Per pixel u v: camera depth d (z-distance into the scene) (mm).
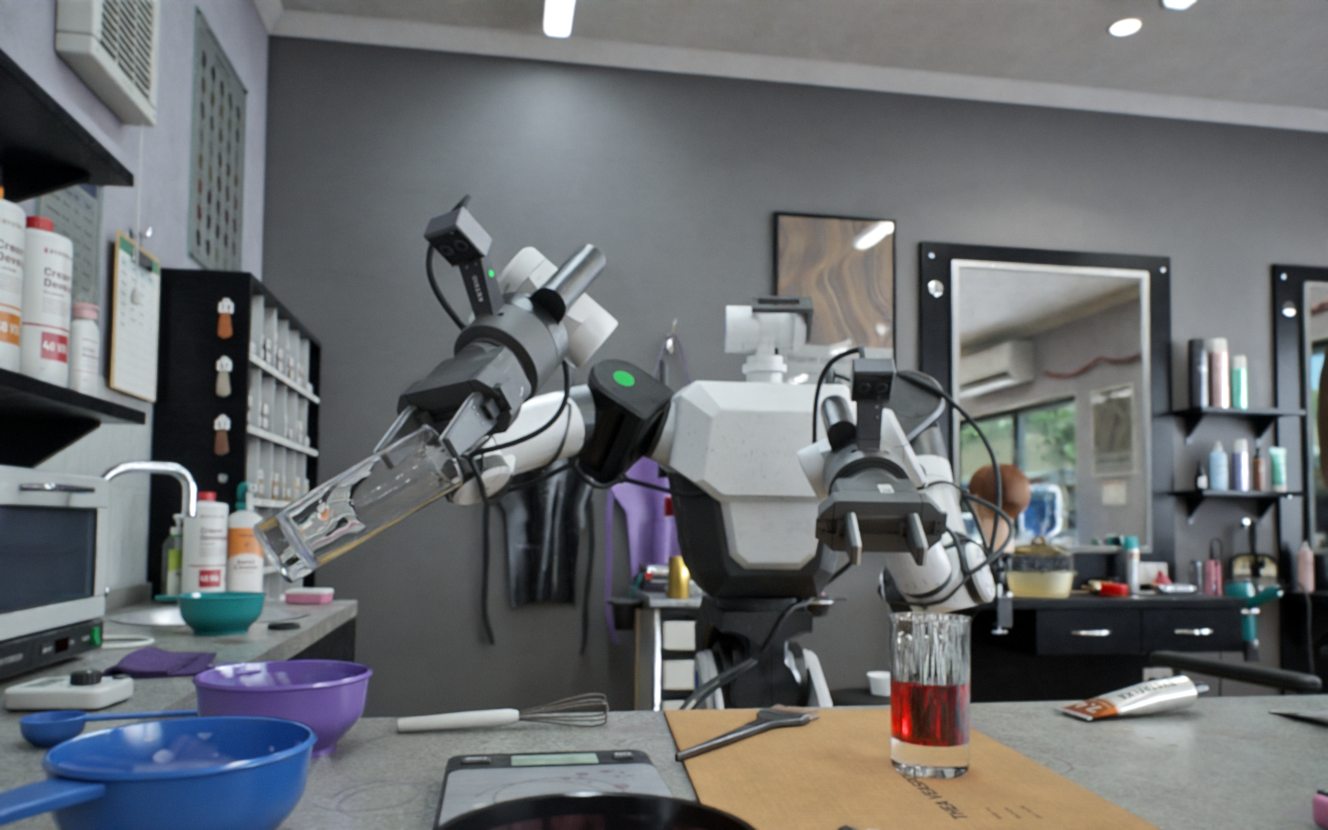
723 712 858
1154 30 3014
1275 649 3496
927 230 3335
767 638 1287
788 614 1285
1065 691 3327
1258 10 2891
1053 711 902
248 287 2083
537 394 3078
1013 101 3404
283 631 1488
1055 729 822
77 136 1298
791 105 3270
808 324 1301
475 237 820
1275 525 3519
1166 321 3459
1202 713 900
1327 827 543
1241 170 3561
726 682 1268
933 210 3342
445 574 3004
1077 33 3037
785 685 1291
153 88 1856
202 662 1135
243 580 1967
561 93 3135
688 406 1260
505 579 3034
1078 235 3434
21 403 1212
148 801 433
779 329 1304
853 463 962
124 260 1829
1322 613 3405
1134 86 3397
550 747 738
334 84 3012
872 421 974
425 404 808
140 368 1919
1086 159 3453
